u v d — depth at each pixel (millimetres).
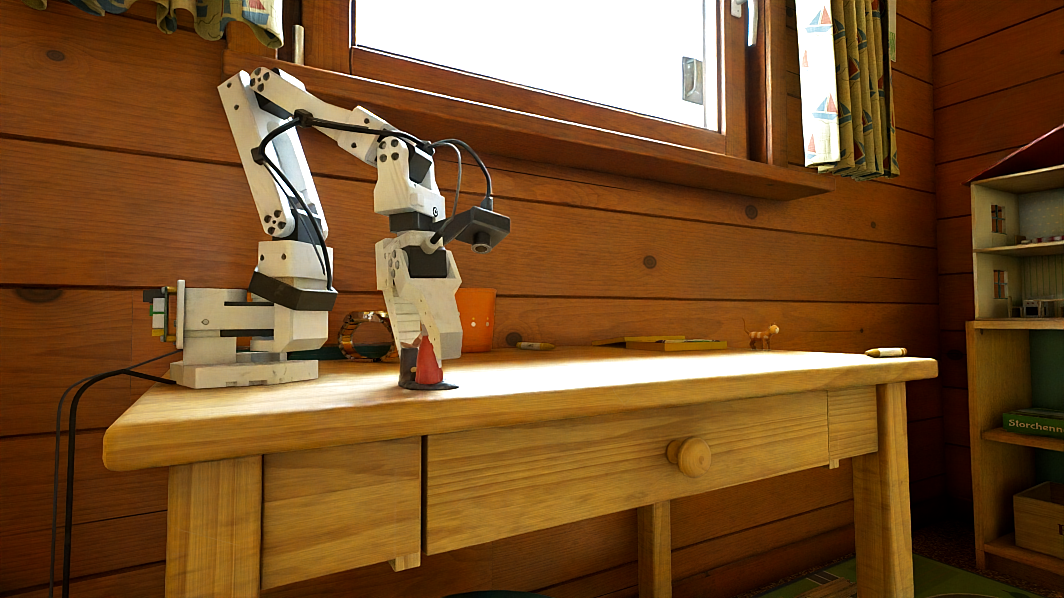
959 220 1665
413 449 370
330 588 792
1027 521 1299
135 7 702
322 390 381
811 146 1233
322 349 664
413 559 367
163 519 697
